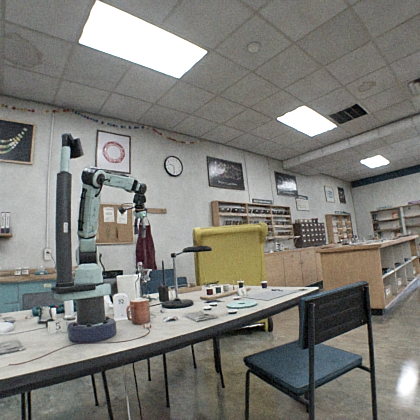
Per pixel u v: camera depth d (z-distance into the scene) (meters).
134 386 1.804
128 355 0.719
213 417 1.377
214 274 2.927
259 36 2.354
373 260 2.956
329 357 1.083
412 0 1.904
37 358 0.639
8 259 2.542
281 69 2.886
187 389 1.735
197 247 1.159
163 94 3.239
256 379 1.803
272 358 1.164
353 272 3.140
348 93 3.421
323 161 5.871
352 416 1.223
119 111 3.511
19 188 2.734
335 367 0.980
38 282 2.286
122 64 2.583
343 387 1.521
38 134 2.957
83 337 0.779
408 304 3.105
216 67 2.798
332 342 2.316
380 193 8.276
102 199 3.378
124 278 1.347
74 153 0.898
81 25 2.005
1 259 2.497
